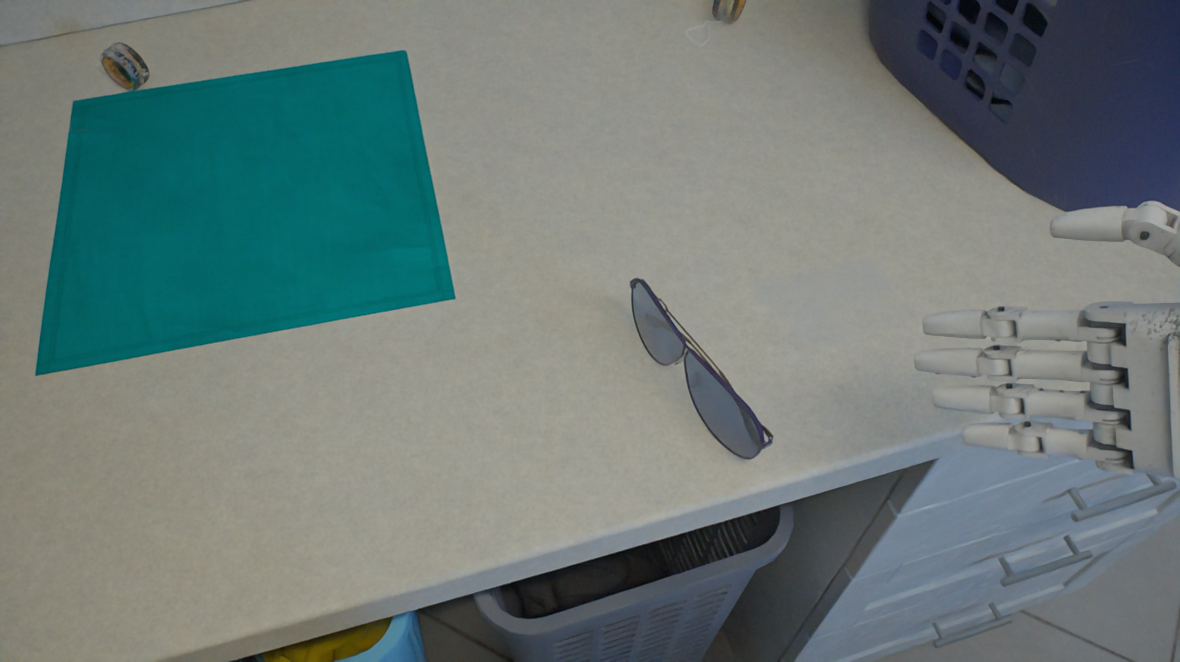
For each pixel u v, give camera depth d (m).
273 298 0.640
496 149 0.728
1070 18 0.587
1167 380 0.373
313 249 0.666
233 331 0.624
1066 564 0.999
